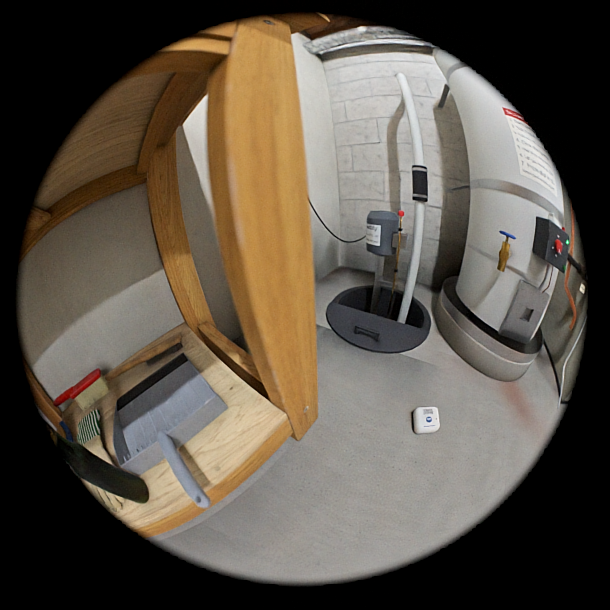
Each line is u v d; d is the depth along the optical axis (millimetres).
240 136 80
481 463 123
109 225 229
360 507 169
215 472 145
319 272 1121
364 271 1235
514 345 305
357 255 1230
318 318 790
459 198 614
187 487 85
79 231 150
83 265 187
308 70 425
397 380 465
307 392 281
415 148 440
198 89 95
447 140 458
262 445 210
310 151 738
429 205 761
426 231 849
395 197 871
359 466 267
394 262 1077
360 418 382
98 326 248
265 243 131
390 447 291
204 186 423
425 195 524
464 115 169
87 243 184
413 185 541
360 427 359
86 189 110
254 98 69
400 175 777
